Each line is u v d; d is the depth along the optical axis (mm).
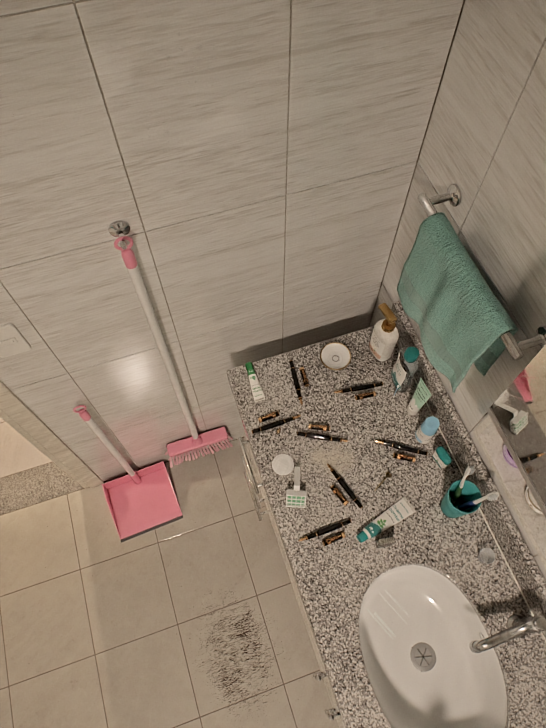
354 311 1721
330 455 1440
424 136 1168
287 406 1501
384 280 1601
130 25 778
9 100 812
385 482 1410
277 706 1920
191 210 1123
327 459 1436
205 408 1976
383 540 1291
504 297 1055
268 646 2002
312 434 1452
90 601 2066
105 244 1125
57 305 1236
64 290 1202
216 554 2142
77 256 1127
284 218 1238
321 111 1017
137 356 1529
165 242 1178
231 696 1932
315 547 1338
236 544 2159
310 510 1377
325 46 907
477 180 1029
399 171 1230
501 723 1220
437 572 1345
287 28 858
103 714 1907
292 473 1419
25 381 1453
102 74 824
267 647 2001
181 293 1349
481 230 1064
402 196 1310
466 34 939
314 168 1136
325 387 1527
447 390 1412
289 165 1106
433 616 1408
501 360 1129
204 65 865
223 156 1031
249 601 2068
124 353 1495
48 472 2283
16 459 2307
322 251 1393
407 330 1493
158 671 1965
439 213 1065
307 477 1414
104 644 2002
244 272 1361
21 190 950
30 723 1894
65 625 2029
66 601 2066
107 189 1008
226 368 1765
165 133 948
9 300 1172
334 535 1351
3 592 2078
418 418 1487
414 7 900
